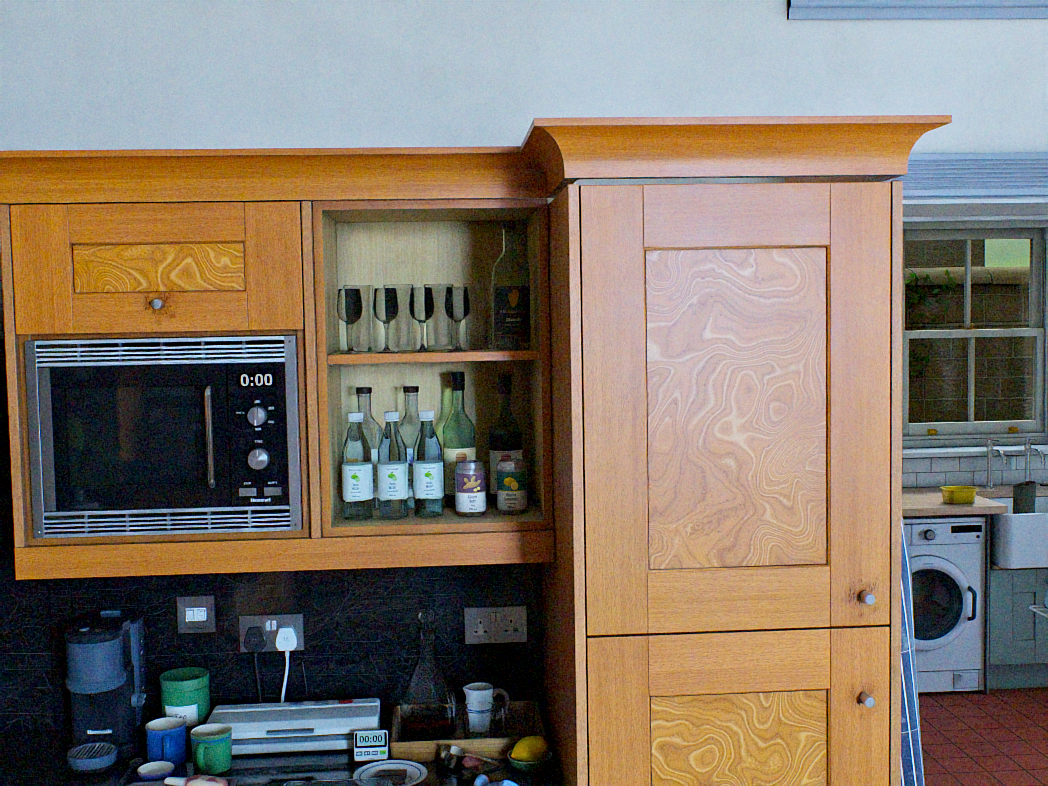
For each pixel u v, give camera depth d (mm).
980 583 5555
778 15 2729
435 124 2690
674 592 2094
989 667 5634
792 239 2067
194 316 2327
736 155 2043
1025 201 2799
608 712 2099
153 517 2345
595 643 2089
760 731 2129
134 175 2288
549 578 2563
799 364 2090
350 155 2278
